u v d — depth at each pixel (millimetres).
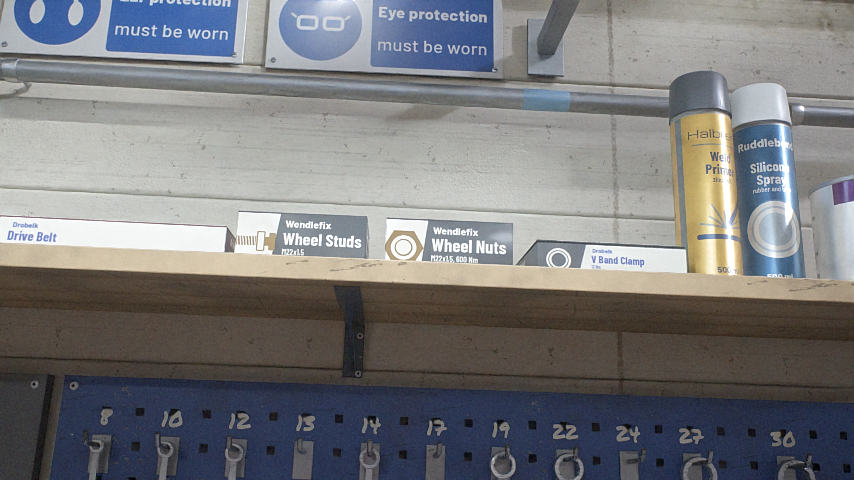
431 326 907
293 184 942
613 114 949
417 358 896
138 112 953
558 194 961
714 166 760
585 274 661
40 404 833
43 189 923
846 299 671
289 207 933
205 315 893
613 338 917
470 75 987
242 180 939
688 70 1017
